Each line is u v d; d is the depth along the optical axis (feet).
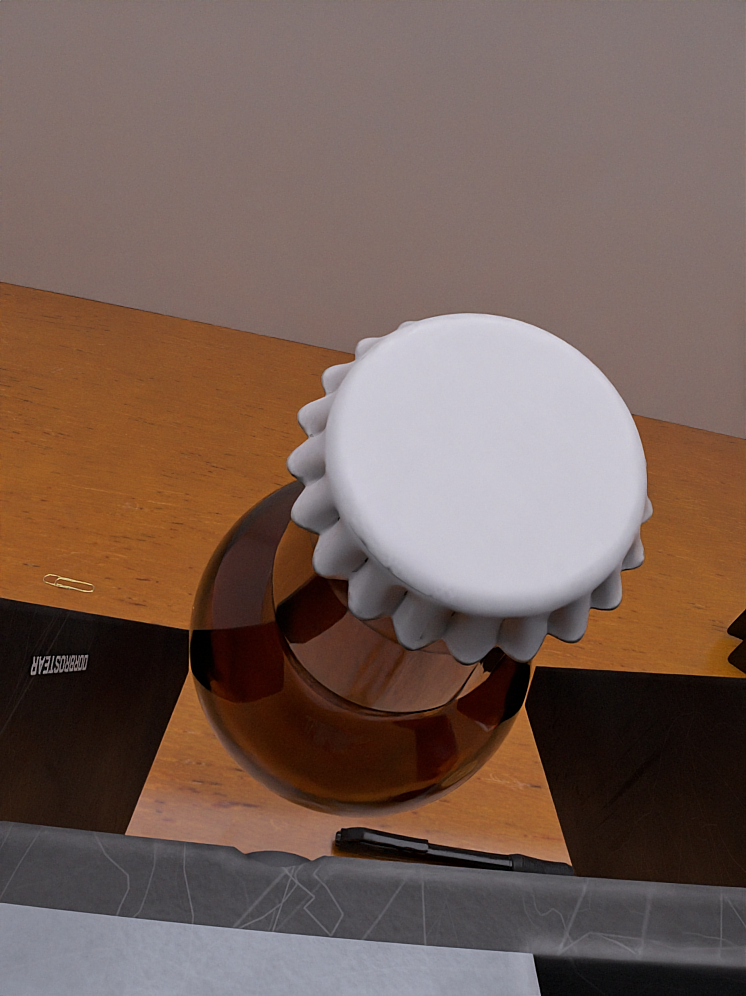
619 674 0.324
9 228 2.349
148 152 2.178
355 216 2.271
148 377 2.125
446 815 1.144
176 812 1.054
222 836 1.039
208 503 1.686
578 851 0.346
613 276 2.346
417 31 1.940
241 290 2.449
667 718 0.274
